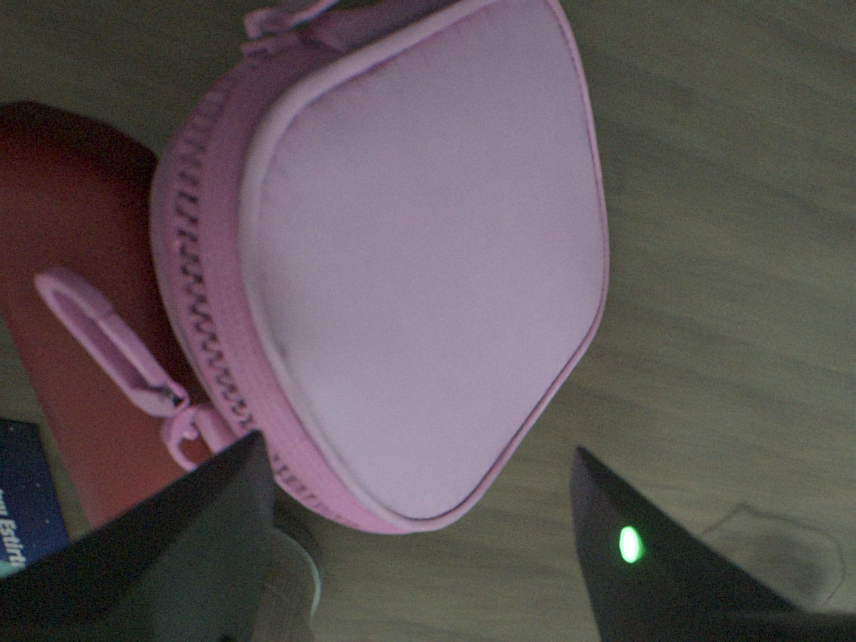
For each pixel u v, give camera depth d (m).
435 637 0.337
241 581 0.098
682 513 0.333
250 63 0.117
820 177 0.257
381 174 0.130
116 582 0.070
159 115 0.199
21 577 0.068
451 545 0.309
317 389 0.128
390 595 0.315
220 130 0.109
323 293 0.123
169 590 0.077
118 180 0.110
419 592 0.319
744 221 0.259
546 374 0.210
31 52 0.186
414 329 0.146
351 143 0.124
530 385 0.201
